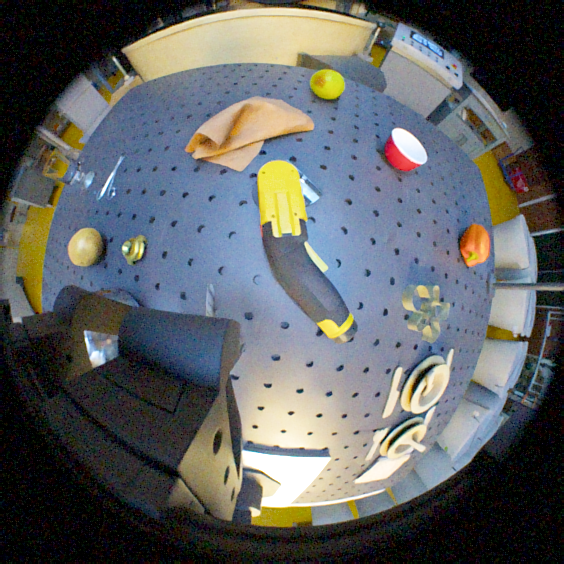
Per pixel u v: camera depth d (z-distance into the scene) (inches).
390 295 9.53
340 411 9.32
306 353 9.26
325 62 10.37
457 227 10.01
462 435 17.09
